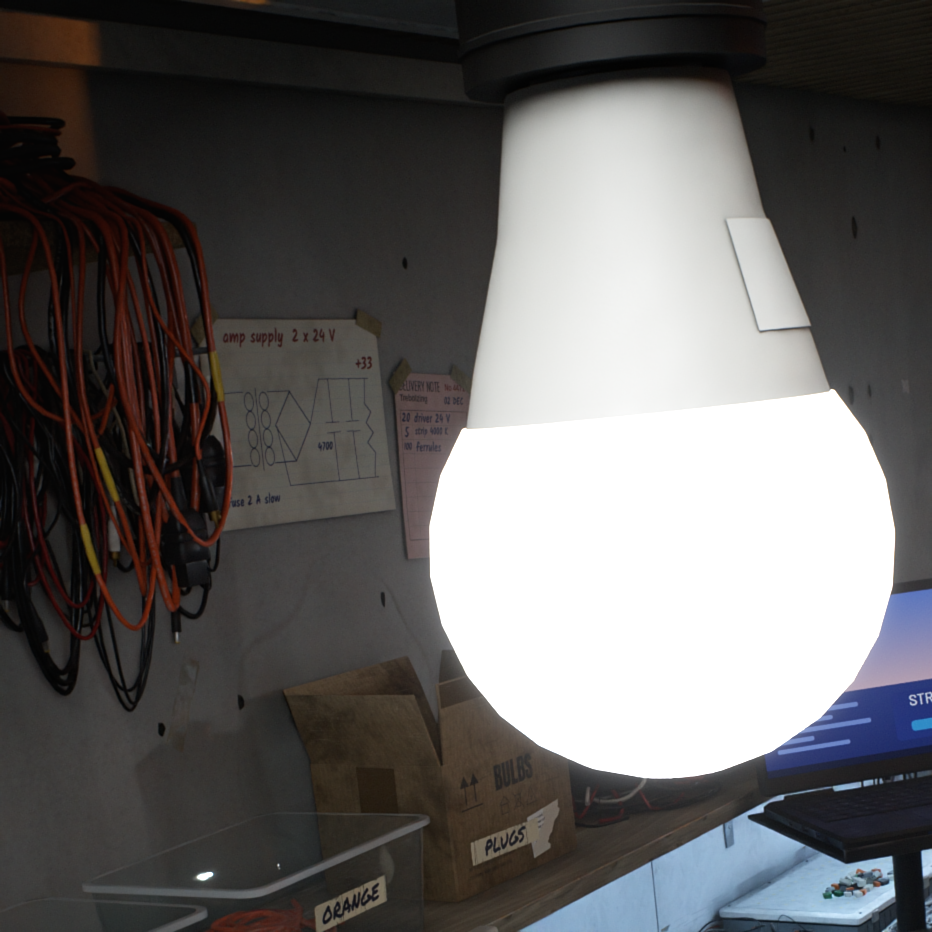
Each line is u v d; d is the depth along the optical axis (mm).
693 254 290
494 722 2097
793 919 2922
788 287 302
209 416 1565
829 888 3002
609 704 296
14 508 1743
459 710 2044
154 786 2008
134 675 1982
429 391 2381
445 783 2033
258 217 2124
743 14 290
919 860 2454
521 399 295
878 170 3473
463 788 2058
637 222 289
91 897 1939
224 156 2078
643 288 289
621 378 288
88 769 1932
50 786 1892
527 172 296
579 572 287
